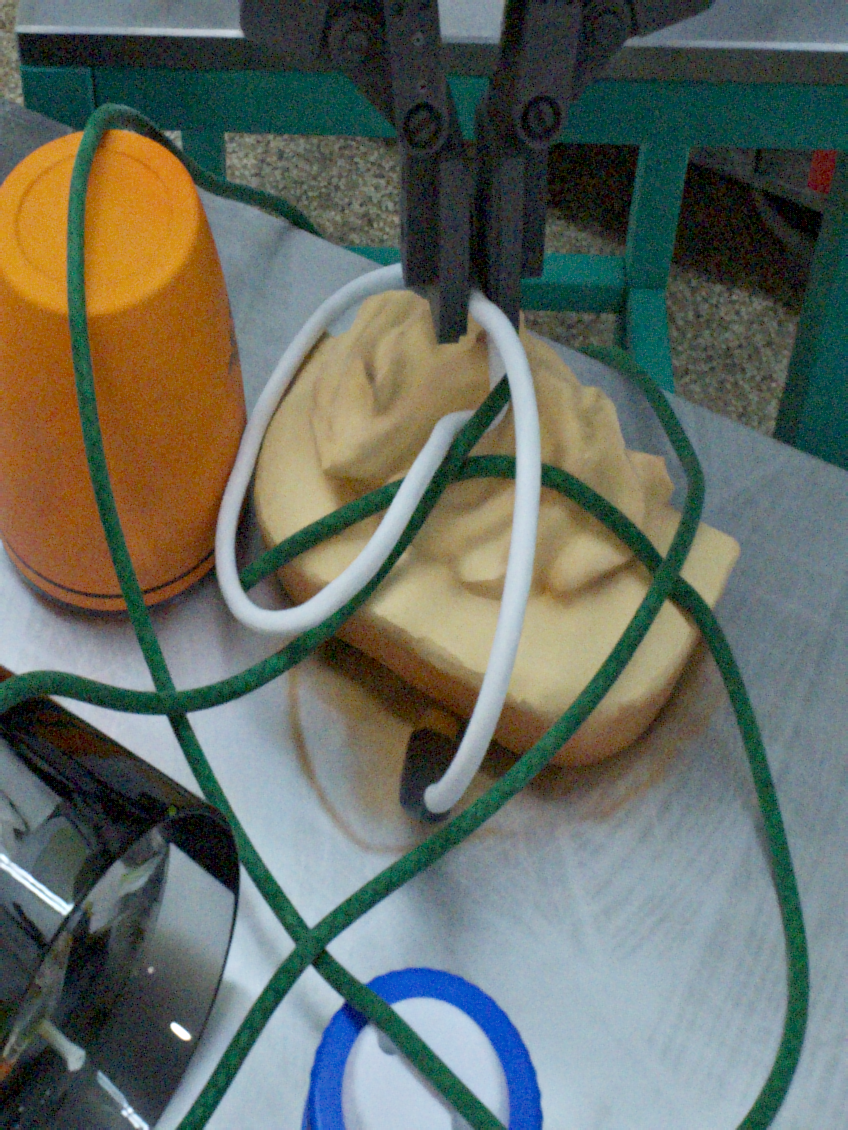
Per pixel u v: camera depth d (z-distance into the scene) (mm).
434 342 443
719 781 432
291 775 440
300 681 456
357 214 1708
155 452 436
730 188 1698
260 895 422
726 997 401
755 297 1616
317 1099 367
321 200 1722
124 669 461
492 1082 360
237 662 460
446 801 378
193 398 436
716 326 1599
